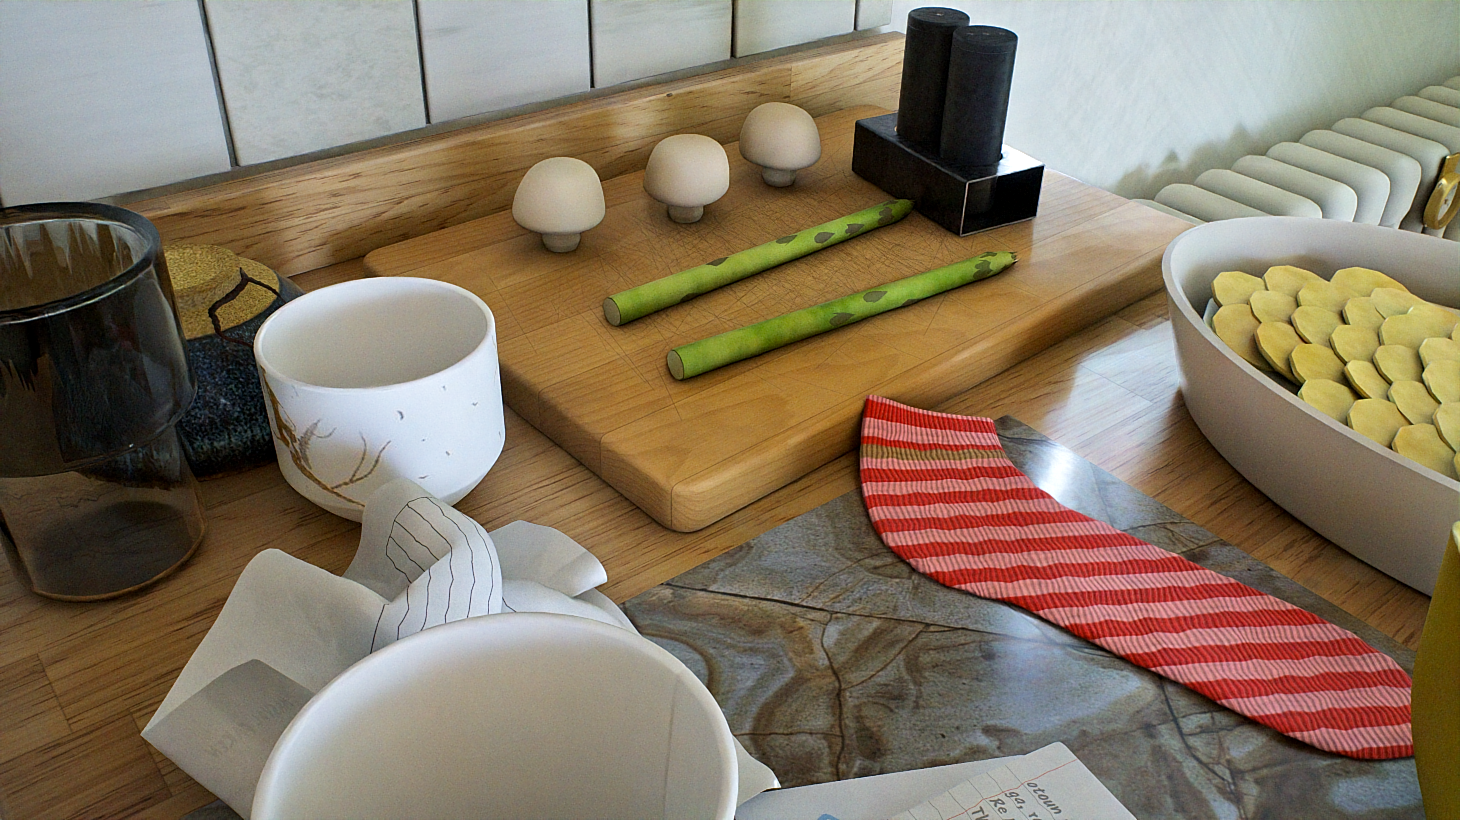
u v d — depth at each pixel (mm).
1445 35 1420
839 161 709
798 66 771
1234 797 361
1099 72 1029
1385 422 456
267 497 470
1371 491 429
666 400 493
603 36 697
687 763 249
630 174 685
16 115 529
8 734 370
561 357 519
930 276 566
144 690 386
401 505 390
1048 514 465
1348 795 362
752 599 427
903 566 443
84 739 369
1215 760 372
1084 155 1070
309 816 234
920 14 633
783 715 383
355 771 248
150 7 543
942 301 570
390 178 630
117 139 559
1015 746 375
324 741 238
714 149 614
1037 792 359
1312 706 386
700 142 615
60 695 384
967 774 364
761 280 582
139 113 560
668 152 610
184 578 430
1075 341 586
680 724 248
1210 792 362
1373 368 491
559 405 490
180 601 421
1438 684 322
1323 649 409
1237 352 506
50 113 537
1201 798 360
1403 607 434
